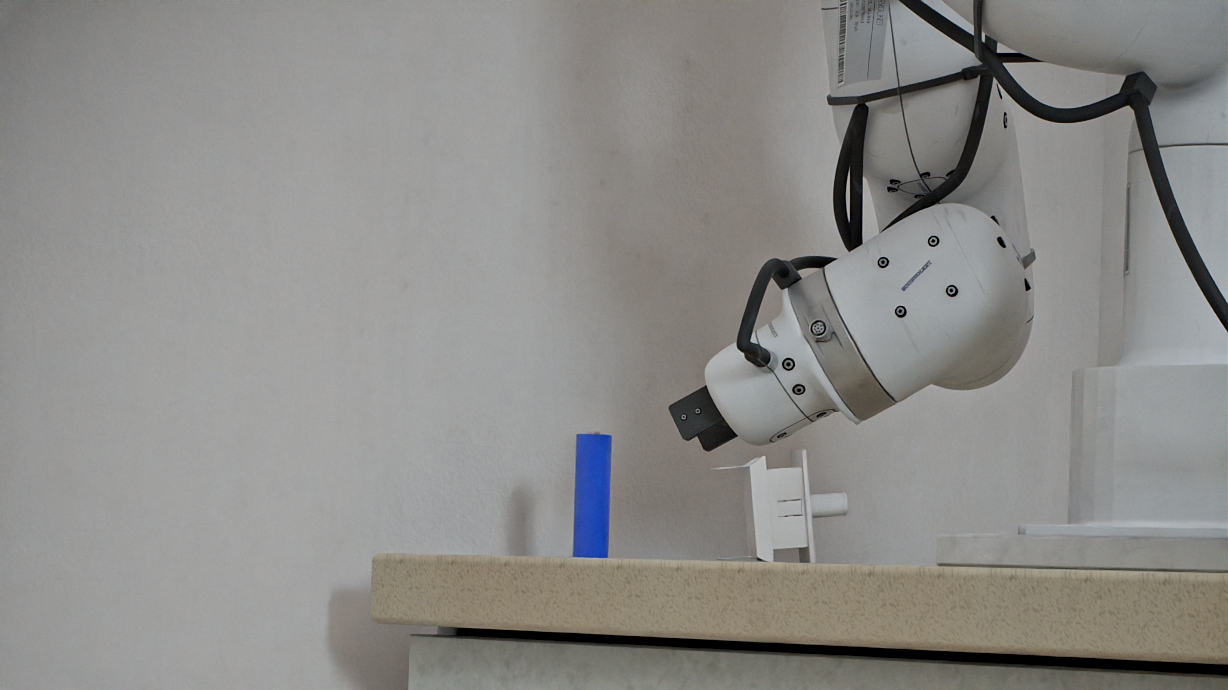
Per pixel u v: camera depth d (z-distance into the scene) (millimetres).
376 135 1691
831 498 1639
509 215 1756
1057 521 2083
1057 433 2081
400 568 1610
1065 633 1315
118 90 1580
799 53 1910
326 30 1667
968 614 1351
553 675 1567
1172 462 1423
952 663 1390
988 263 1602
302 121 1657
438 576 1590
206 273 1618
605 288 1805
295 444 1658
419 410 1714
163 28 1597
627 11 1813
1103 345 2106
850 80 1632
